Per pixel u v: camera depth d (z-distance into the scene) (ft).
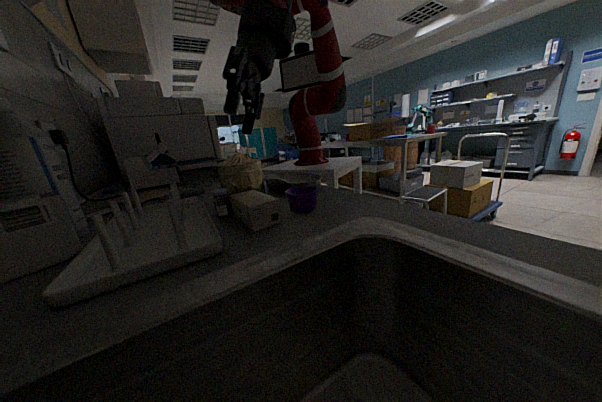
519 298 0.525
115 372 0.501
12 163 0.958
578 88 9.785
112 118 3.059
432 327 0.740
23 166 0.983
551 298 0.481
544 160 11.147
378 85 18.662
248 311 0.660
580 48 9.589
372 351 0.965
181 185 2.542
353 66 17.959
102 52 3.961
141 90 4.364
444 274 0.674
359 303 0.918
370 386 0.850
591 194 8.134
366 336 0.954
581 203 7.474
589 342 0.440
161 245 0.946
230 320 0.633
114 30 3.879
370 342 0.958
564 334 0.469
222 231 1.059
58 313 0.608
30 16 2.183
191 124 3.586
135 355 0.517
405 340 0.852
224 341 0.632
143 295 0.646
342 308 0.883
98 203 2.035
